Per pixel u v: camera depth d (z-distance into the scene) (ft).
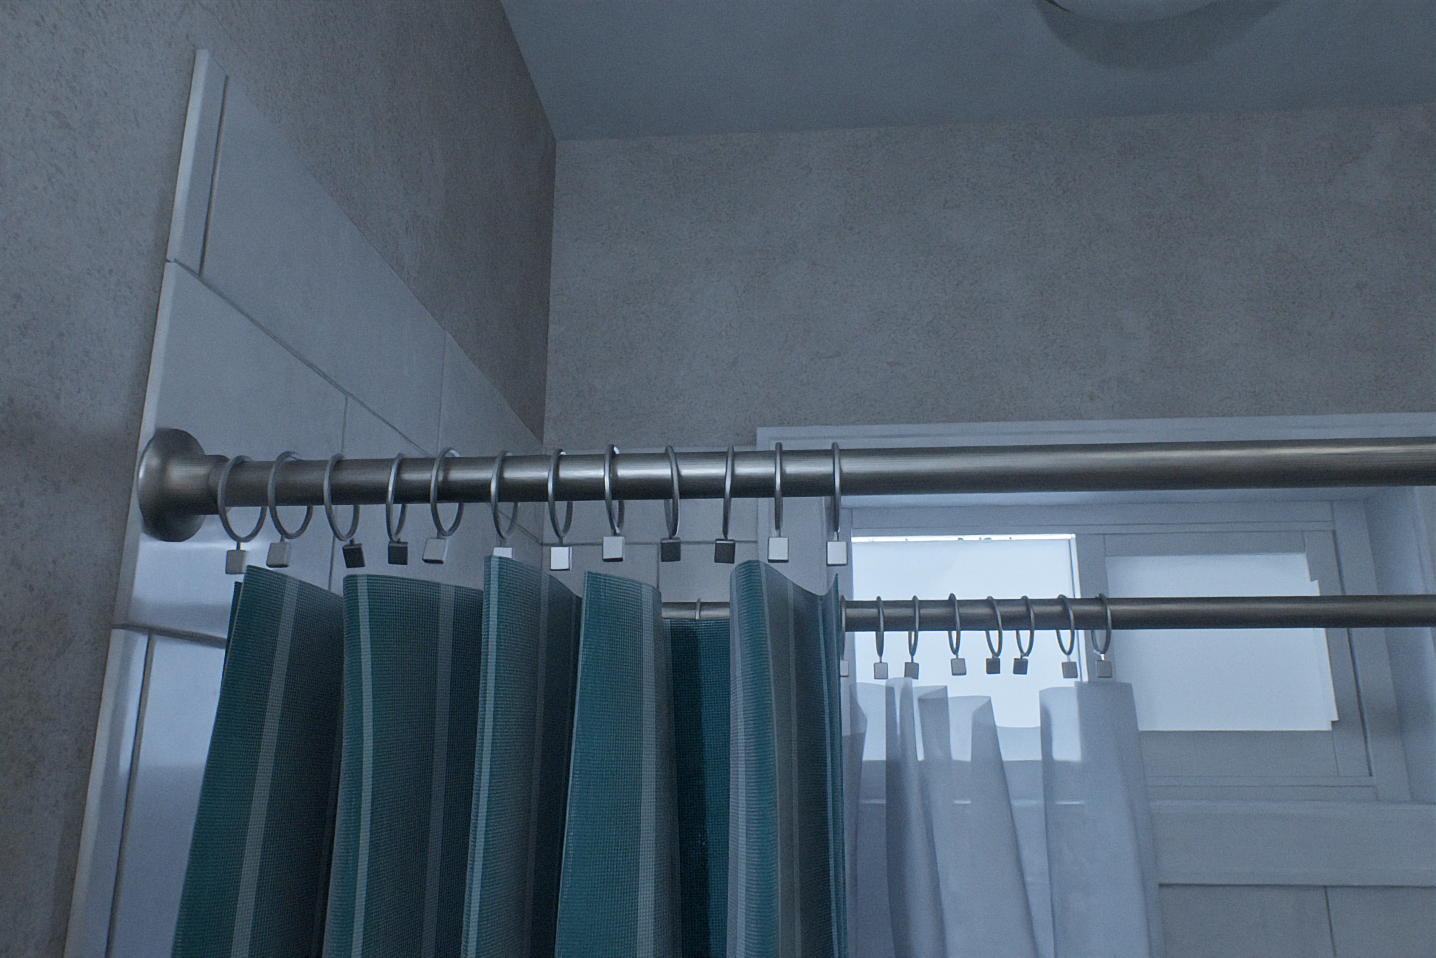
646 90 4.701
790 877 1.575
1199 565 4.695
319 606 1.721
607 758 1.493
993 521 4.767
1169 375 4.568
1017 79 4.624
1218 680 4.563
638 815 1.520
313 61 2.474
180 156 1.922
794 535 4.443
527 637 1.586
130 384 1.763
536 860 1.601
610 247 4.934
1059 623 2.562
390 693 1.564
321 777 1.713
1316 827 4.000
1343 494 4.558
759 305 4.800
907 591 4.872
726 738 1.884
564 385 4.774
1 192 1.481
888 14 4.211
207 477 1.781
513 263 4.251
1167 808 4.095
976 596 4.842
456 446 3.401
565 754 1.834
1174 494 4.557
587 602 1.518
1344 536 4.630
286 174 2.276
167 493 1.766
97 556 1.671
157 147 1.852
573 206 5.004
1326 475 1.653
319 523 2.404
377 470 1.768
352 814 1.470
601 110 4.850
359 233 2.660
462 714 1.753
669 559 1.802
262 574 1.572
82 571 1.635
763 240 4.882
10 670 1.481
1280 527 4.661
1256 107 4.829
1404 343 4.524
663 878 1.552
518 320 4.313
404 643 1.615
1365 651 4.501
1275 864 3.976
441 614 1.722
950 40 4.367
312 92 2.466
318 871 1.699
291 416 2.279
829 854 1.785
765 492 1.728
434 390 3.202
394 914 1.518
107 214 1.712
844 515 4.827
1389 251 4.635
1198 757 4.459
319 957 1.716
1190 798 4.405
